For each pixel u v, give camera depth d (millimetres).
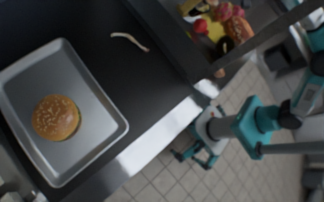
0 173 224
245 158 1712
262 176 1775
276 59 2023
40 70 317
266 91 2319
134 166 356
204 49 570
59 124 248
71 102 277
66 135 259
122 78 402
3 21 292
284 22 197
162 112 422
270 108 657
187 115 456
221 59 350
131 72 417
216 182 1456
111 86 384
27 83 296
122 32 440
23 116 277
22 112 278
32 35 325
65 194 273
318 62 314
